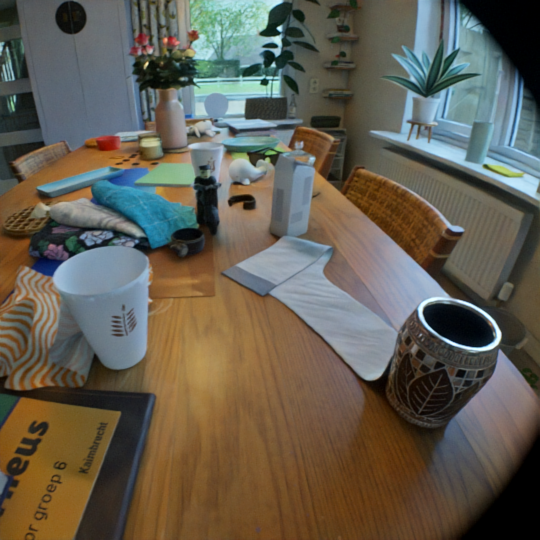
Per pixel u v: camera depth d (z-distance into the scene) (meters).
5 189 3.216
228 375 0.328
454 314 0.264
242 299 0.436
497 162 1.471
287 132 2.849
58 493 0.217
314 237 0.589
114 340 0.302
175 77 1.121
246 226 0.643
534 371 1.141
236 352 0.354
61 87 2.310
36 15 2.025
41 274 0.472
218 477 0.241
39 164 1.367
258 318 0.402
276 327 0.386
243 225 0.647
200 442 0.267
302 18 2.298
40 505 0.209
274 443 0.263
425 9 1.685
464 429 0.256
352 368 0.326
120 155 1.294
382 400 0.292
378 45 2.211
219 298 0.440
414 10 1.726
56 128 2.467
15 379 0.299
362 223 0.636
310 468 0.243
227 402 0.300
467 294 1.620
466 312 0.253
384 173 2.158
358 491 0.224
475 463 0.227
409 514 0.204
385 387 0.304
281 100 2.686
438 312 0.270
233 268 0.501
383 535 0.195
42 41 2.125
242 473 0.243
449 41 1.688
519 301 1.296
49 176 1.067
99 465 0.236
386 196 0.764
